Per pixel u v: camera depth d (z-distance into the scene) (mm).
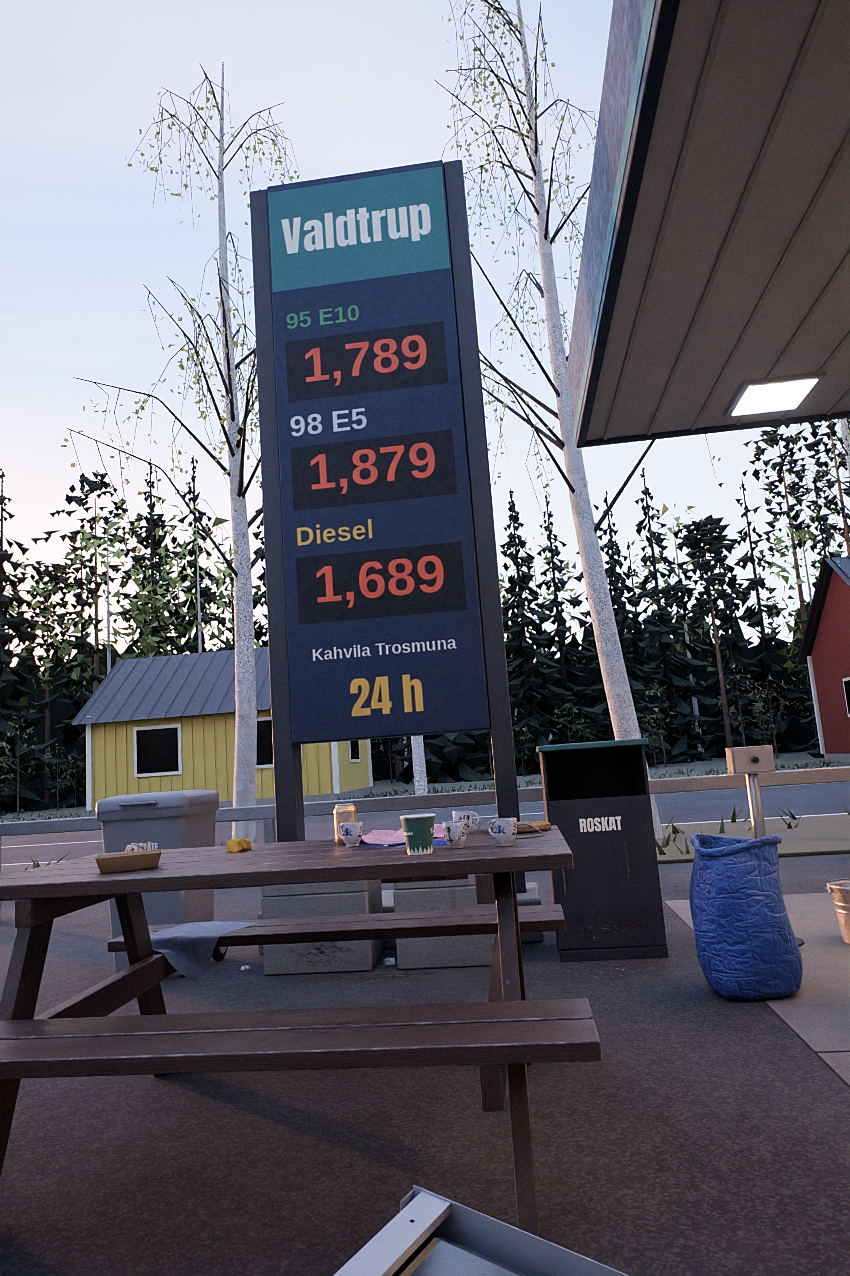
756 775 3836
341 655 4591
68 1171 2003
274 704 4619
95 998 2163
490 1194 1759
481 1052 1453
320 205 5020
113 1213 1792
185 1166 1986
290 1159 1983
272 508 4792
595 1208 1677
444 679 4501
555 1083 2327
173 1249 1638
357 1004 3242
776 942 2921
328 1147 2032
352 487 4729
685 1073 2332
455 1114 2170
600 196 3713
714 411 5338
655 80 2614
